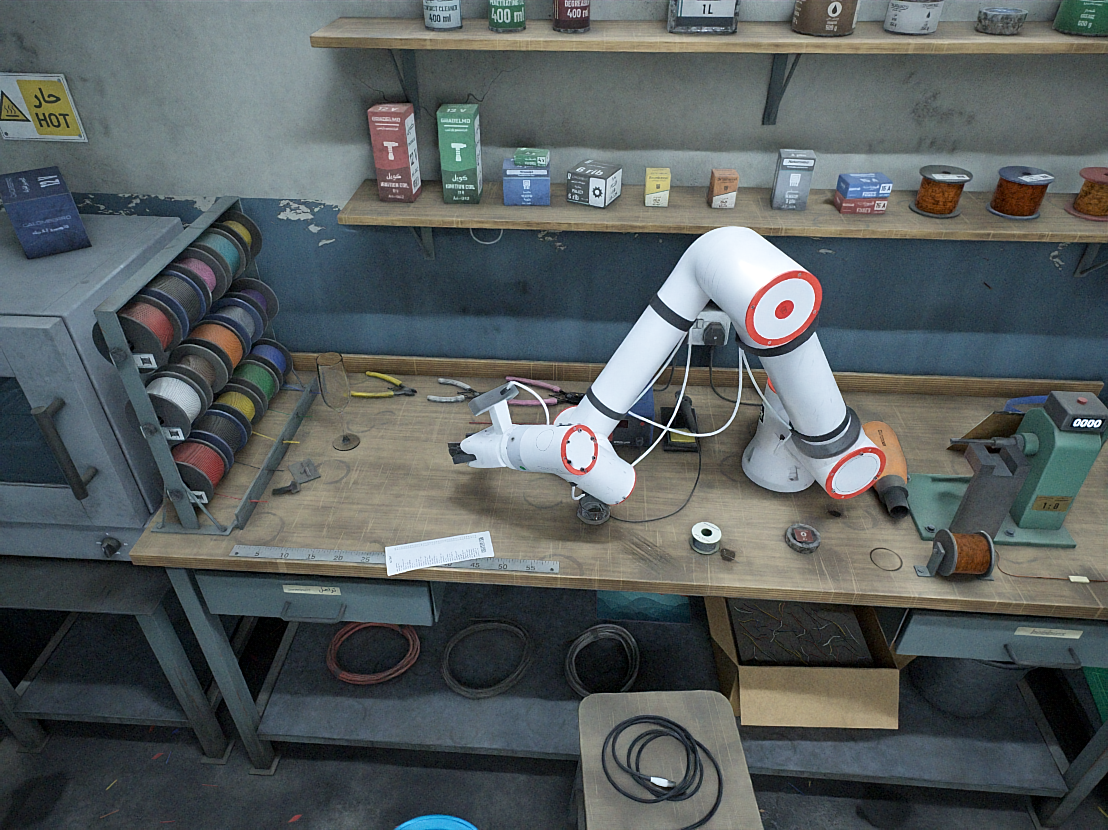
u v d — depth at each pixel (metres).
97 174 1.600
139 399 1.227
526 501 1.470
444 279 1.689
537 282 1.676
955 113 1.406
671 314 1.192
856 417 1.275
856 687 1.679
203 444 1.395
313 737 1.774
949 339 1.689
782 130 1.445
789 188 1.388
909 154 1.455
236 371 1.588
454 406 1.723
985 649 1.382
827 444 1.261
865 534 1.397
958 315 1.652
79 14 1.413
